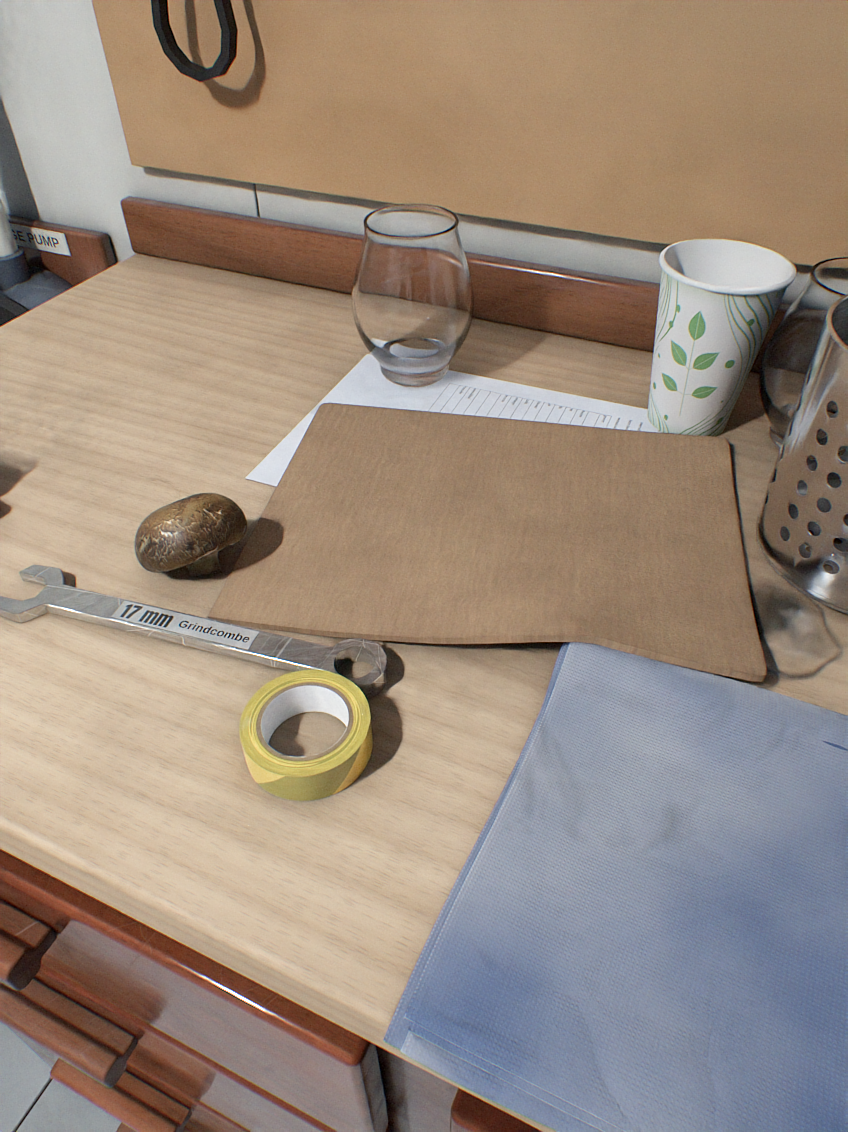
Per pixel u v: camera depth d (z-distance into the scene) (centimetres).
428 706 37.9
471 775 35.1
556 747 35.3
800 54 47.7
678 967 28.6
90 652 40.6
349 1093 37.2
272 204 71.0
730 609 41.3
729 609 41.3
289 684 36.5
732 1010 27.5
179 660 40.1
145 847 32.8
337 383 60.1
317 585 43.3
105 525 48.0
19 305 81.5
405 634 40.1
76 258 82.8
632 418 56.0
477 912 29.9
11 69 73.7
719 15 48.2
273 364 62.3
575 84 53.7
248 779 35.1
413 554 45.1
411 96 58.7
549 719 36.4
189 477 51.5
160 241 76.5
